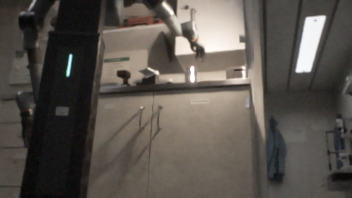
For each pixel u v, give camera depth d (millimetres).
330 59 3937
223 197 1462
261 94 2091
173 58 2354
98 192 1622
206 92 1644
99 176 1648
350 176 2869
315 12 3071
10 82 2629
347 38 3478
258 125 2033
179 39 2069
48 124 1214
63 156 1178
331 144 4605
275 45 3674
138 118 1695
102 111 1763
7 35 2855
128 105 1734
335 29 3326
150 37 2276
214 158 1528
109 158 1665
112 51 2493
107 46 2422
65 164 1170
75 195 1139
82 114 1233
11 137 1862
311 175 4544
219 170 1504
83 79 1278
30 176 1155
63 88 1261
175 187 1531
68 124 1216
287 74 4384
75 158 1180
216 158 1525
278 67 4195
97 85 1330
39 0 1525
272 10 3067
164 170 1571
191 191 1507
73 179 1156
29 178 1153
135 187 1581
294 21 3221
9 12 2940
